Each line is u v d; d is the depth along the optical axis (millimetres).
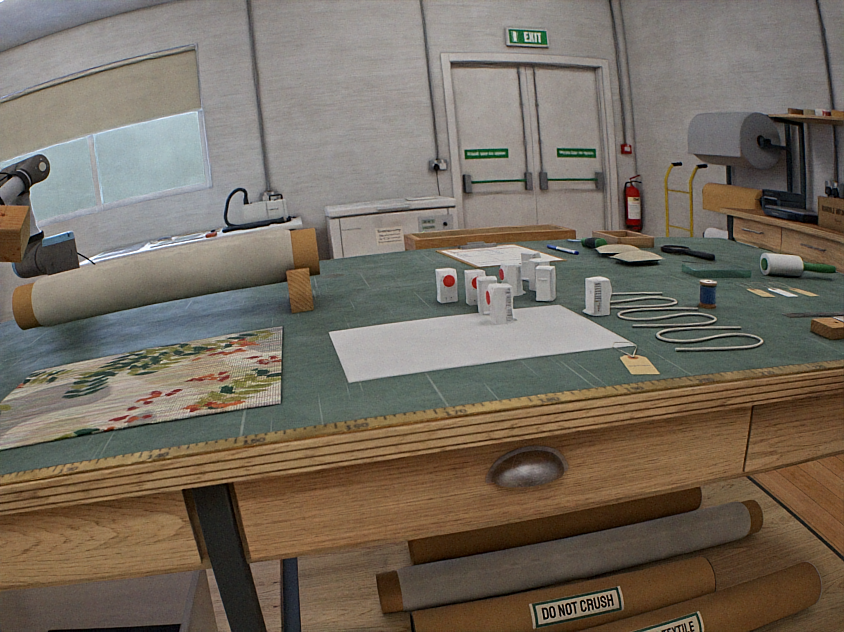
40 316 1064
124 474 602
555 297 1052
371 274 1404
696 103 3899
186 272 1076
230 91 4425
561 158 5097
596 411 645
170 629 1325
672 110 4249
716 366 698
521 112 4880
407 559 1585
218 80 4367
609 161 5050
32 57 3945
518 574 1367
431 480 732
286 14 4193
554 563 1375
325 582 1529
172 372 858
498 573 1365
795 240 2547
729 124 3113
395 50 4449
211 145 4599
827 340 775
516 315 961
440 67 4554
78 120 4313
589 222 5382
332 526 740
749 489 1683
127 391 805
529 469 718
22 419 760
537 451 730
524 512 769
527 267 1112
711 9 3245
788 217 2557
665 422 745
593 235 1693
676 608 1144
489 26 4424
